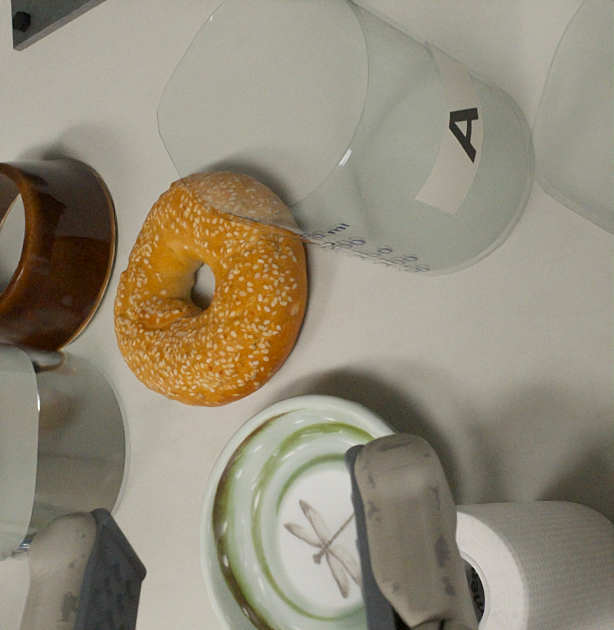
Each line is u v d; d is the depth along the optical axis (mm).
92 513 165
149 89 458
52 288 442
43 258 436
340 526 364
